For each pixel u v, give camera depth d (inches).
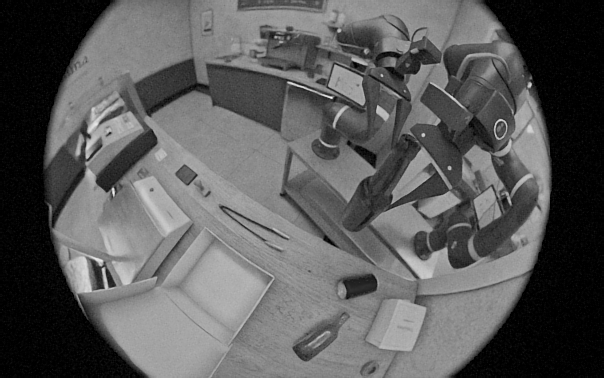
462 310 5.40
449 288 9.20
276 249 16.66
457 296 7.44
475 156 45.02
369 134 8.97
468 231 13.33
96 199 11.68
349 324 11.74
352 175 35.85
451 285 9.20
